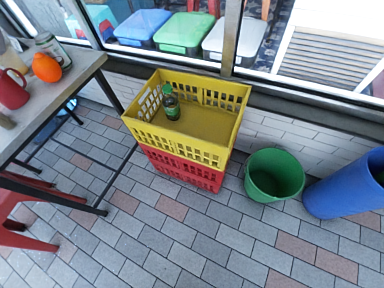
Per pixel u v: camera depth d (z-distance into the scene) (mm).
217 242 915
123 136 1352
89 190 1157
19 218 1112
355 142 700
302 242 865
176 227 978
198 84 769
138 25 1129
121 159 1248
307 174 1035
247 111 848
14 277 934
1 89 466
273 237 894
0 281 930
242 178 1074
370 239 828
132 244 959
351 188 627
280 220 930
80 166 1260
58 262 952
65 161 1299
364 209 640
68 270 926
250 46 875
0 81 457
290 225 911
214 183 878
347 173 648
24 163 1148
